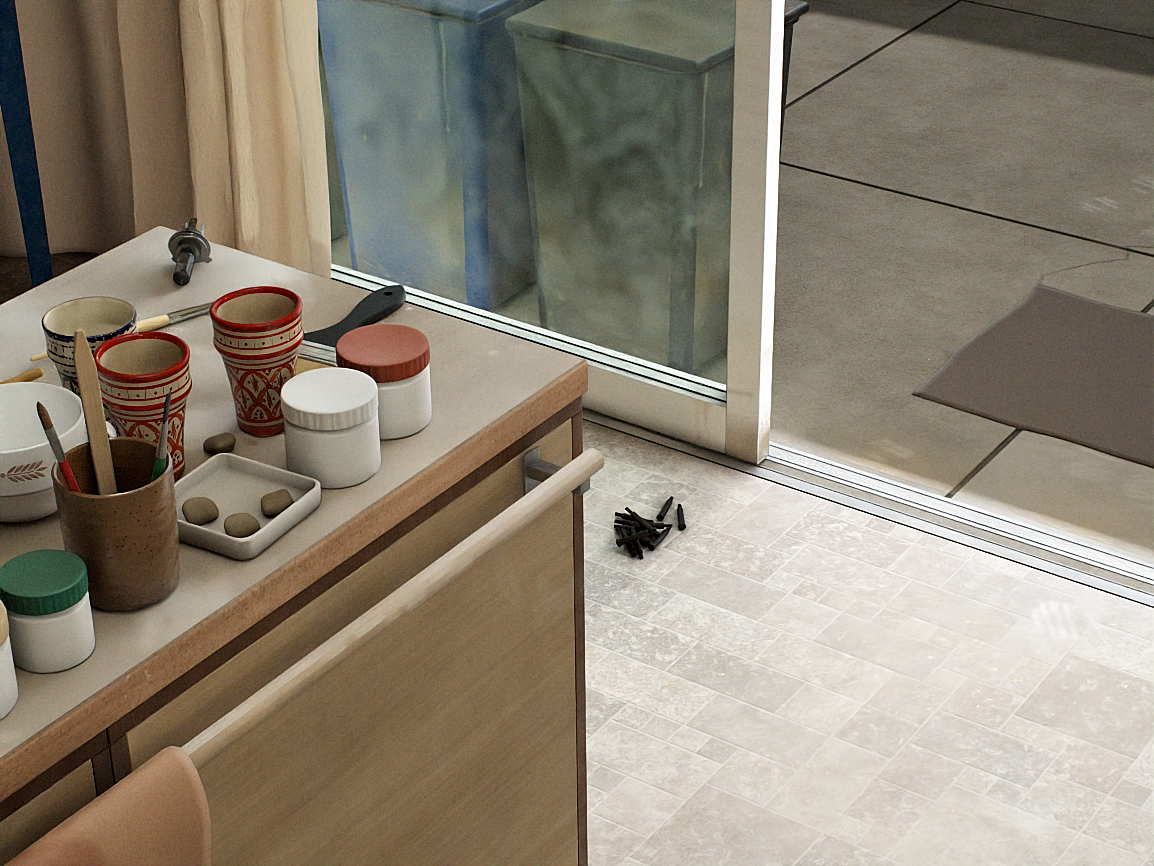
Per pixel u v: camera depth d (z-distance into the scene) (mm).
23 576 1699
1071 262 4277
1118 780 2942
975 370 3908
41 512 1886
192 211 4002
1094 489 3568
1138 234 4382
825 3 5548
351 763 2003
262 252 3868
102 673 1711
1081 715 3062
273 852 1941
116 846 1623
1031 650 3193
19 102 3868
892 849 2829
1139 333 4021
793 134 4832
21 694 1689
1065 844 2833
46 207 4223
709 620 3265
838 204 4517
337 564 1894
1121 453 3660
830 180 4620
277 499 1893
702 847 2835
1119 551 3413
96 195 4186
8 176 4173
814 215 4473
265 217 3837
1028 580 3347
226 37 3681
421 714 2076
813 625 3252
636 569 3382
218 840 1871
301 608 1877
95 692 1690
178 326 2206
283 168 3850
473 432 2021
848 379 3888
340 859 2031
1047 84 5068
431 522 2002
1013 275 4232
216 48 3748
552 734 2293
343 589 1919
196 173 3852
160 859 1662
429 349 2009
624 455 3672
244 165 3788
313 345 2144
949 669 3156
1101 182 4598
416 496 1963
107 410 1975
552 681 2262
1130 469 3619
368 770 2029
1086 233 4388
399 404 1994
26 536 1879
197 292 2270
